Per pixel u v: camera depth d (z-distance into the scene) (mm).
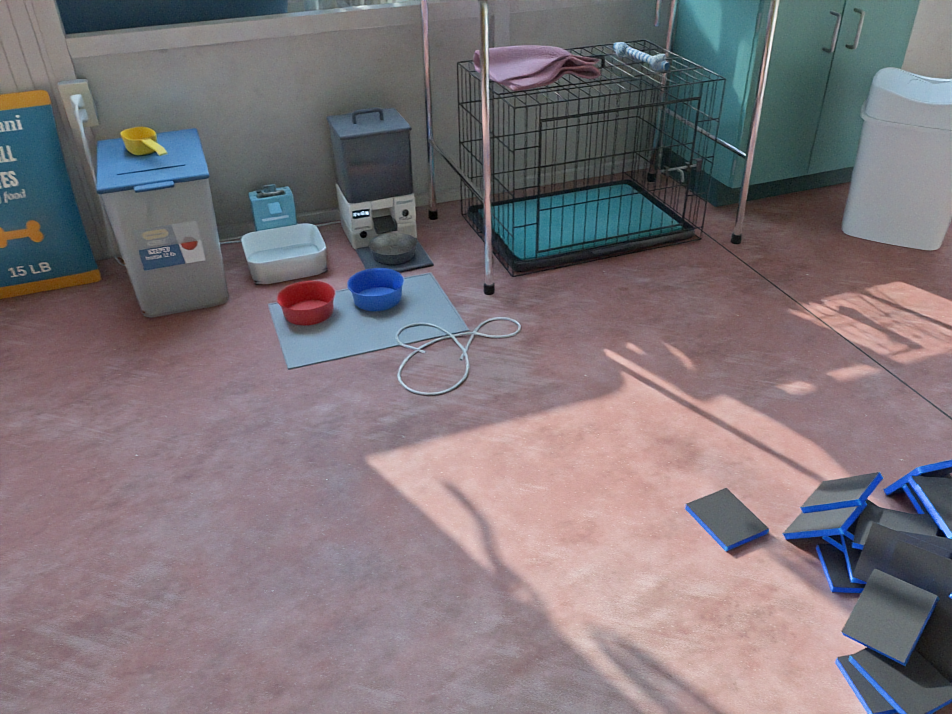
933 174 2279
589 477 1652
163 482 1657
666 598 1407
